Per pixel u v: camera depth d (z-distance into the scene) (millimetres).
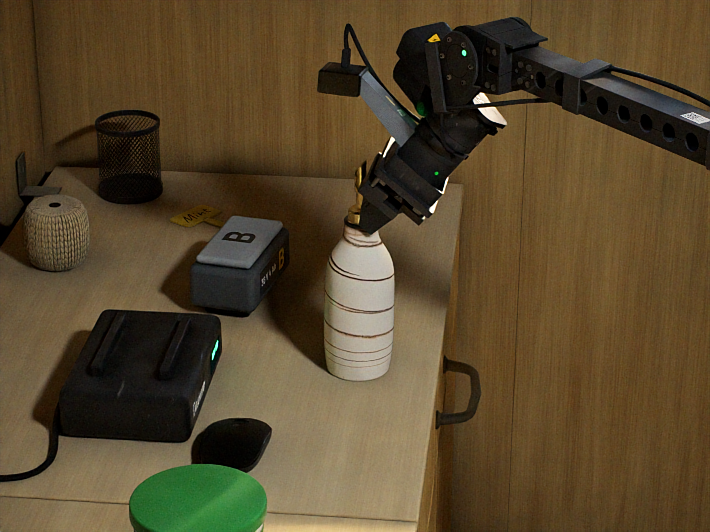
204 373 1829
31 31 2354
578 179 2376
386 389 1874
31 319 2015
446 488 2368
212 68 2365
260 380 1890
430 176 1789
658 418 2512
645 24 2278
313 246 2192
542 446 2550
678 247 2401
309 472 1727
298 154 2403
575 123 2343
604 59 2303
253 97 2376
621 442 2534
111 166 2439
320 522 1650
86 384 1774
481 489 2591
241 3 2323
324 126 2382
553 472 2566
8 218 2291
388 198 1799
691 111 1538
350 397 1858
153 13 2342
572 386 2505
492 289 2456
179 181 2375
